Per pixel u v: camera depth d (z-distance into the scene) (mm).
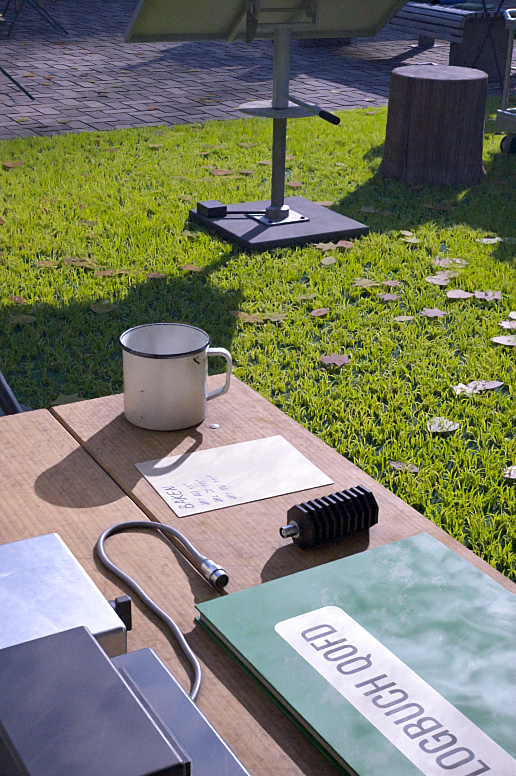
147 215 4635
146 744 498
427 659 793
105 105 6789
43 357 3255
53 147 5743
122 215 4613
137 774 481
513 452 2766
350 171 5347
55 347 3302
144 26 4273
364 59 8657
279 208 4428
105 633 726
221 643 822
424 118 5050
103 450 1094
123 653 737
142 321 3503
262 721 750
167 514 988
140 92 7205
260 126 6123
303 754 723
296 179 5177
